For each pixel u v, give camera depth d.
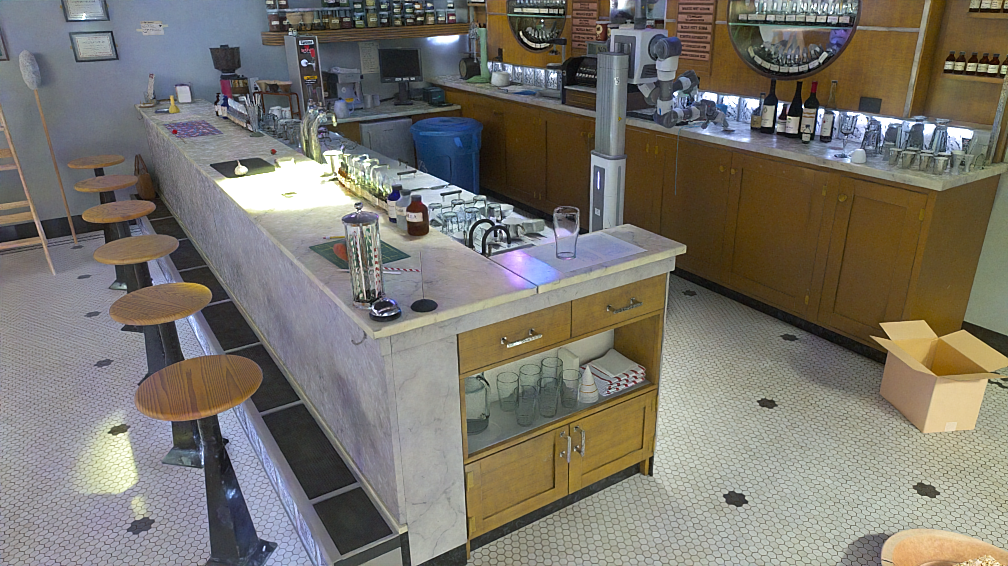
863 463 2.775
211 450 2.153
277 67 6.023
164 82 5.602
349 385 2.238
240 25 5.766
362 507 2.220
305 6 5.988
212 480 2.194
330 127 5.732
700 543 2.396
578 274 2.121
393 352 1.885
